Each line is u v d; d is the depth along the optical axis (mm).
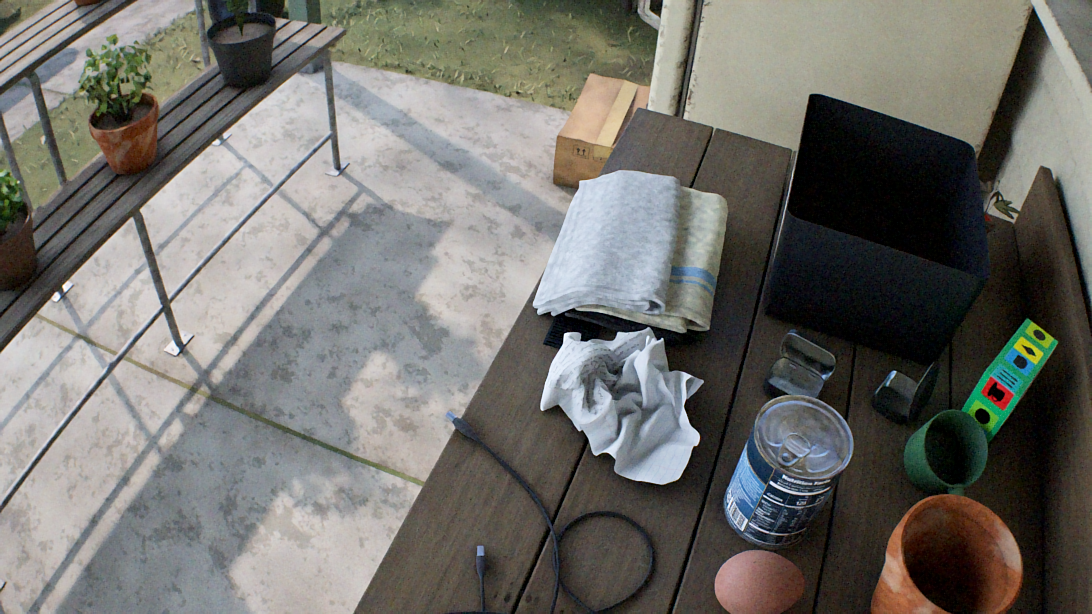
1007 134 1345
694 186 1083
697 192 1014
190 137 1798
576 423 787
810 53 1304
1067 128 998
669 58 1406
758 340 888
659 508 728
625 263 891
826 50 1289
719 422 803
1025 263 1015
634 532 708
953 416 740
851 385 854
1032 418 830
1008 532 597
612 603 657
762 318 913
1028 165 1163
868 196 1044
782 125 1415
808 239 818
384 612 634
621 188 989
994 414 722
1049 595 655
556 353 853
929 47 1212
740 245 1002
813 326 898
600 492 736
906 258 788
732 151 1154
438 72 2958
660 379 791
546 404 791
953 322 819
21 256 1368
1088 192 882
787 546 702
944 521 635
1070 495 686
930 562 661
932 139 984
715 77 1400
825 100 1009
